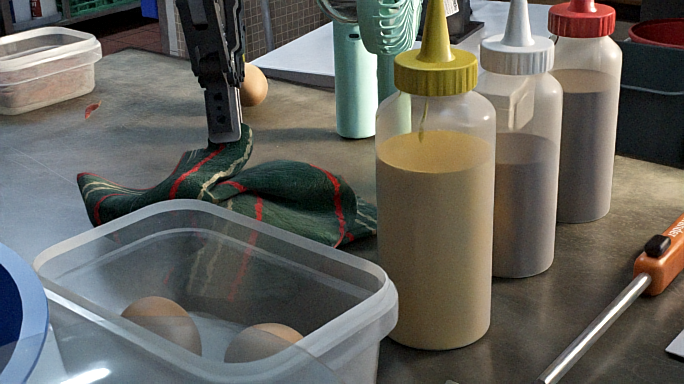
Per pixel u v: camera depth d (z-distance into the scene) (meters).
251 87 0.970
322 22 2.994
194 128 0.956
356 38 0.867
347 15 0.855
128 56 1.202
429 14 0.532
